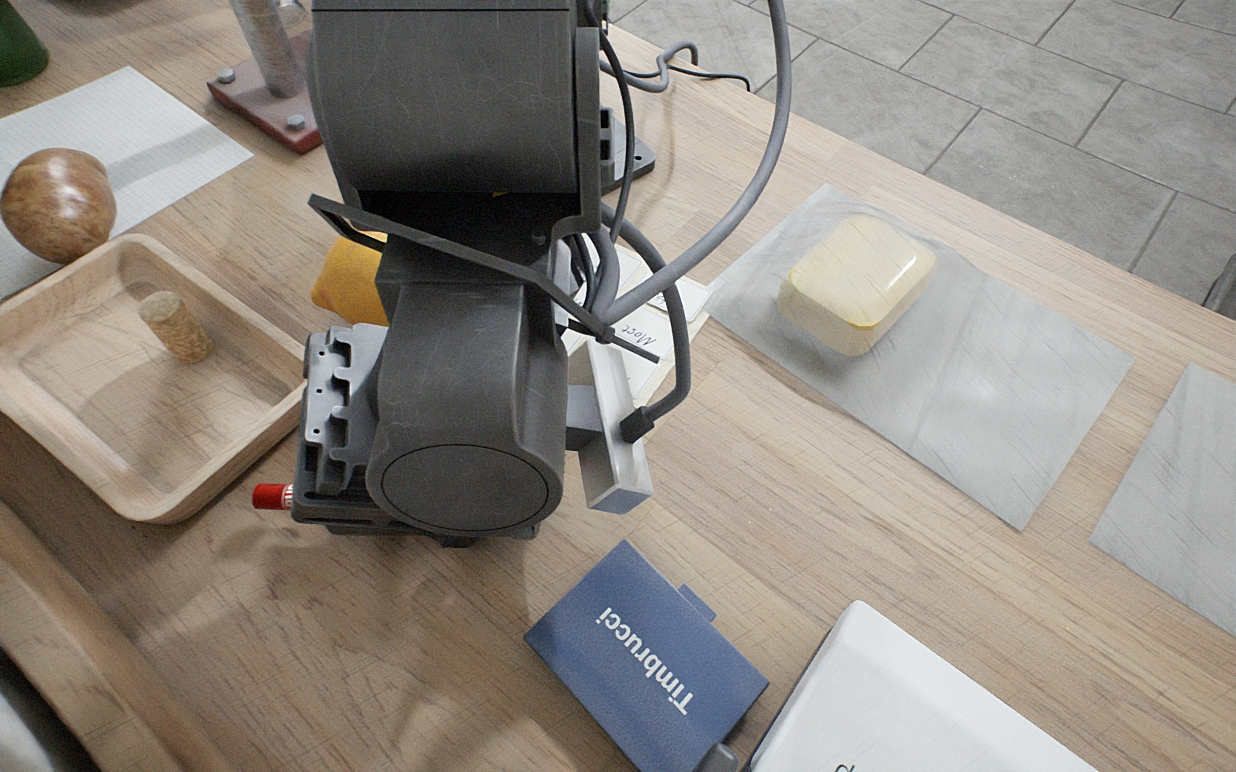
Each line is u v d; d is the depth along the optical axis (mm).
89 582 401
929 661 325
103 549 411
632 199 578
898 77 2148
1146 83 2150
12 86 632
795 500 436
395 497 217
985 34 2278
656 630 376
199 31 687
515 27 191
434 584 404
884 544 422
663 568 411
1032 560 419
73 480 434
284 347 454
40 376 464
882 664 311
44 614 323
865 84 2127
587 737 363
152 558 409
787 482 442
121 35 680
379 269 214
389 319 222
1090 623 400
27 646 316
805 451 455
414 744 360
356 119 195
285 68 592
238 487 434
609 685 362
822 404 474
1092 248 1779
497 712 369
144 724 301
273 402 457
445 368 191
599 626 377
